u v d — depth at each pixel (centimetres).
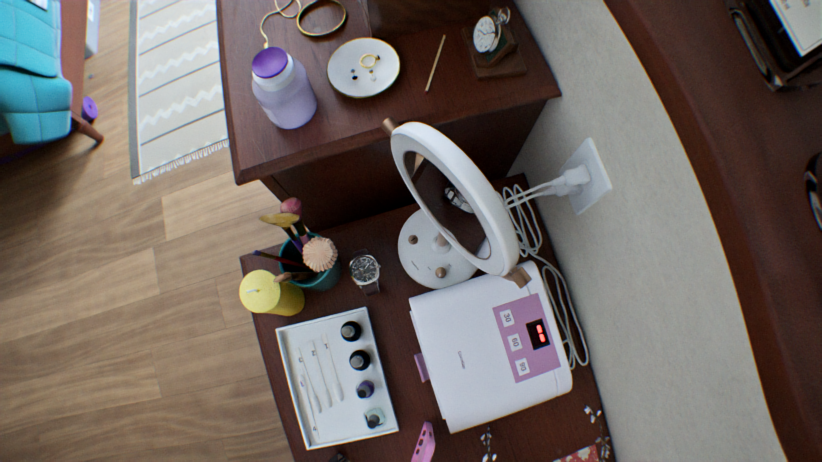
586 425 64.2
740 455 31.6
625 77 37.6
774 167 14.4
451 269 67.9
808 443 12.4
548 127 59.5
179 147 156.4
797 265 13.5
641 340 48.8
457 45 52.0
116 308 142.7
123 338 140.2
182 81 163.4
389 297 69.0
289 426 64.3
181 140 157.1
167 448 131.3
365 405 64.9
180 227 149.8
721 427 34.0
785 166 14.5
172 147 156.5
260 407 136.0
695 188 32.4
